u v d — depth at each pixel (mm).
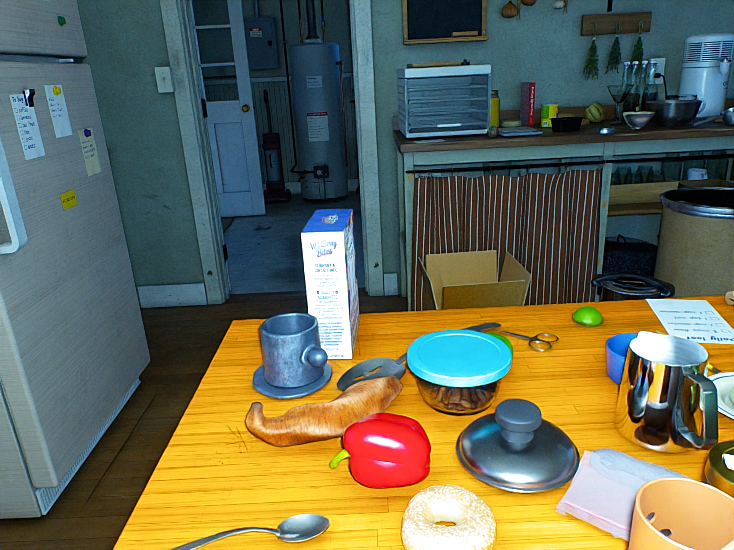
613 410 690
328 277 804
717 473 435
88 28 2675
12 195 1370
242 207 5084
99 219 1917
